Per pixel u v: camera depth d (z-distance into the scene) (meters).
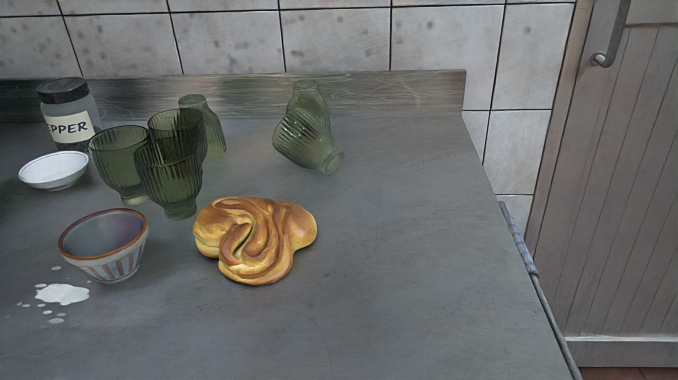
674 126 0.966
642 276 1.183
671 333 1.288
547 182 1.025
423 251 0.592
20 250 0.619
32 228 0.659
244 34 0.881
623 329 1.284
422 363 0.454
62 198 0.722
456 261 0.575
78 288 0.555
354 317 0.505
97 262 0.515
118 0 0.856
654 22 0.849
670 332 1.286
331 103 0.921
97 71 0.929
